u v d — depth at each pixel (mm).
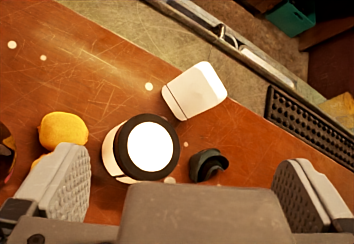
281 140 572
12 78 350
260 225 53
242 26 2217
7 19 360
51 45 384
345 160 702
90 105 396
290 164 128
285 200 129
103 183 382
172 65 479
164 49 508
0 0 359
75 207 121
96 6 459
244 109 538
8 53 353
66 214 111
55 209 99
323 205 102
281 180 135
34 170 107
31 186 98
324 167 628
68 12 406
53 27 391
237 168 500
